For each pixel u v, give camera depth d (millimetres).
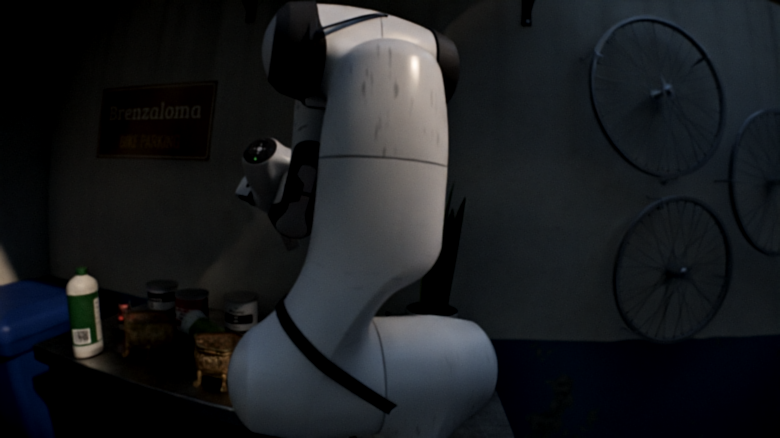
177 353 811
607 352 1097
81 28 1212
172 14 1171
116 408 1293
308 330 253
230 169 1178
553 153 1083
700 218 1042
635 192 1063
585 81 1059
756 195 1011
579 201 1083
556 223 1093
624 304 1085
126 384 644
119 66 1203
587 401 1111
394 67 249
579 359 1107
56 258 1281
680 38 1011
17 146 1082
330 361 246
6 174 1044
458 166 1112
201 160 1182
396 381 268
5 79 974
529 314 1116
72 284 668
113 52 1203
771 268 1016
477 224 1116
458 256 1127
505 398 1137
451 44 360
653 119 1042
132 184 1219
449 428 288
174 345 852
